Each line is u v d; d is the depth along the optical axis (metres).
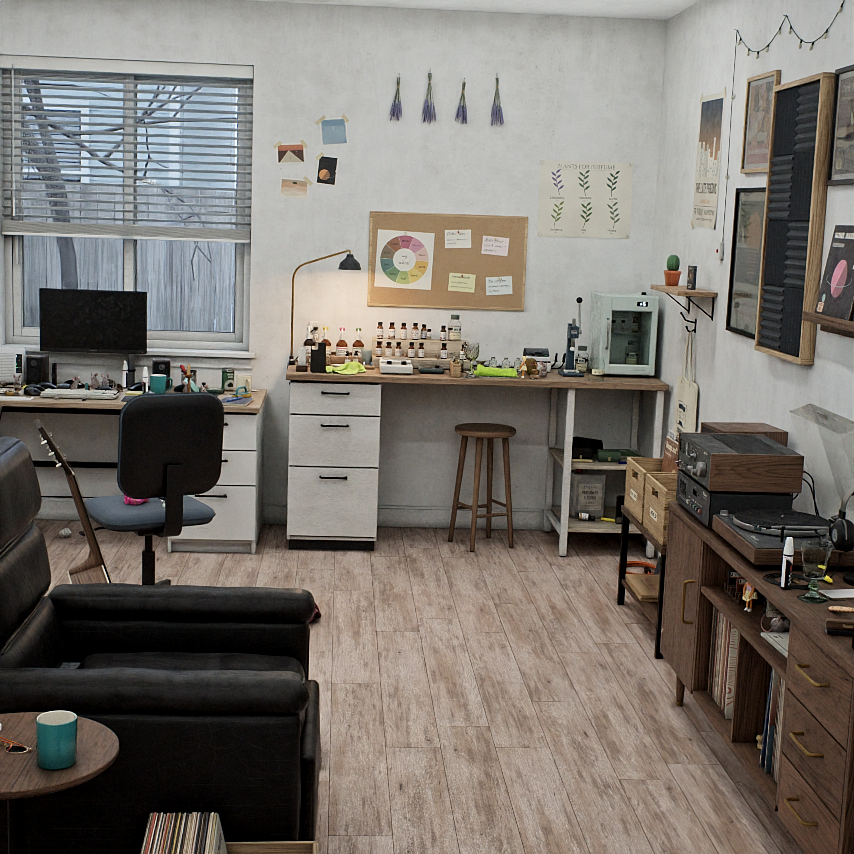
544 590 6.266
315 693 3.739
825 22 4.742
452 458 7.395
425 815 3.881
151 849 2.922
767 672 3.987
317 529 6.788
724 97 5.975
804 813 3.376
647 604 5.675
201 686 3.123
